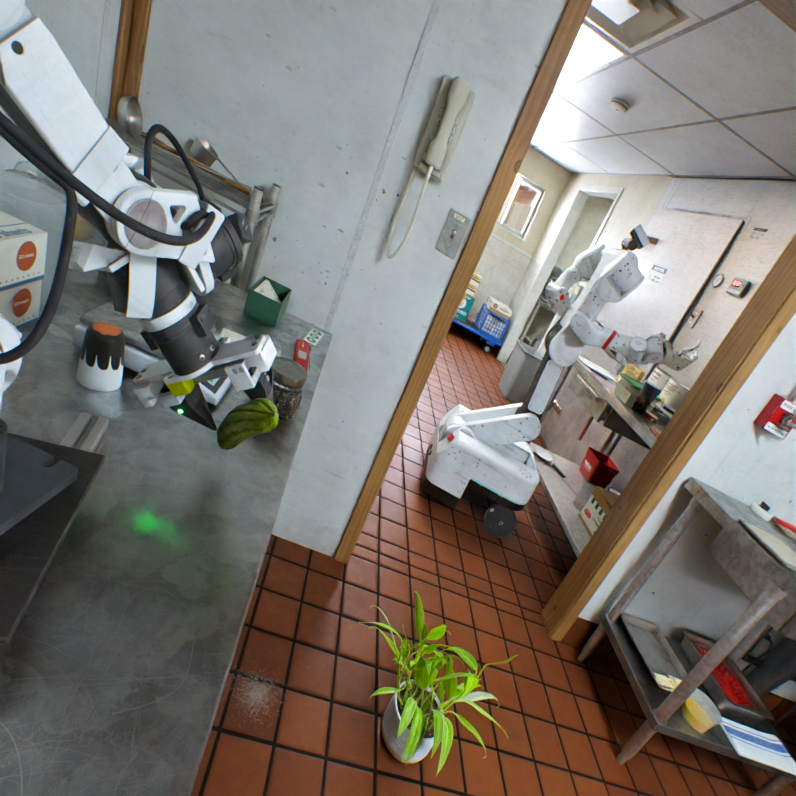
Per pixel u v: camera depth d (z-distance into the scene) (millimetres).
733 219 2962
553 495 2720
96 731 337
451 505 2545
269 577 1662
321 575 1785
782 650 2122
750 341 1602
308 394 907
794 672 2100
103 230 360
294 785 1181
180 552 488
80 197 325
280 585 1657
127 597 424
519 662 1907
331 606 1689
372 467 1717
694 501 1758
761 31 1708
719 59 1992
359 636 1641
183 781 337
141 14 1162
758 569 1589
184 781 337
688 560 1977
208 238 420
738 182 3065
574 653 2117
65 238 315
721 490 1837
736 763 2041
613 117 3282
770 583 1411
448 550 2298
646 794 1678
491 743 1544
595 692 1976
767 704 2373
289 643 1492
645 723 1663
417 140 1309
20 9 254
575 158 5002
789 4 1262
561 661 2034
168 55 1209
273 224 1383
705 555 1969
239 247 480
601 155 4345
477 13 1198
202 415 550
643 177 4201
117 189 349
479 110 1285
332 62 1228
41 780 304
